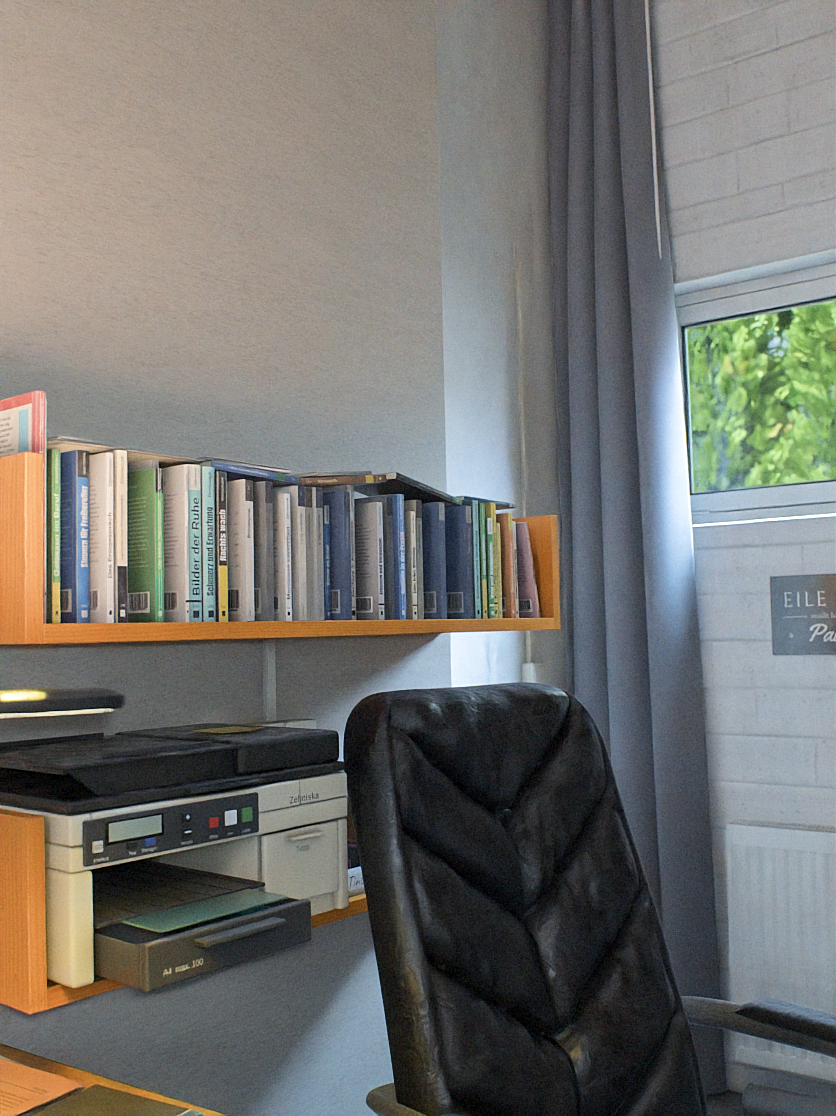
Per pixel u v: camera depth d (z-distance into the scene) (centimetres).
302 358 193.6
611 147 301.5
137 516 137.9
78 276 158.4
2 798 126.3
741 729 292.0
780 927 269.0
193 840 130.0
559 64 312.6
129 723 161.0
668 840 284.7
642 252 295.1
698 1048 282.5
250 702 179.6
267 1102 176.9
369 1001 197.2
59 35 157.7
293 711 187.0
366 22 212.7
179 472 139.8
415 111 223.2
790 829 268.6
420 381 219.3
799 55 287.8
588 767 172.0
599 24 303.6
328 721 193.4
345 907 150.3
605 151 301.3
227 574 146.5
